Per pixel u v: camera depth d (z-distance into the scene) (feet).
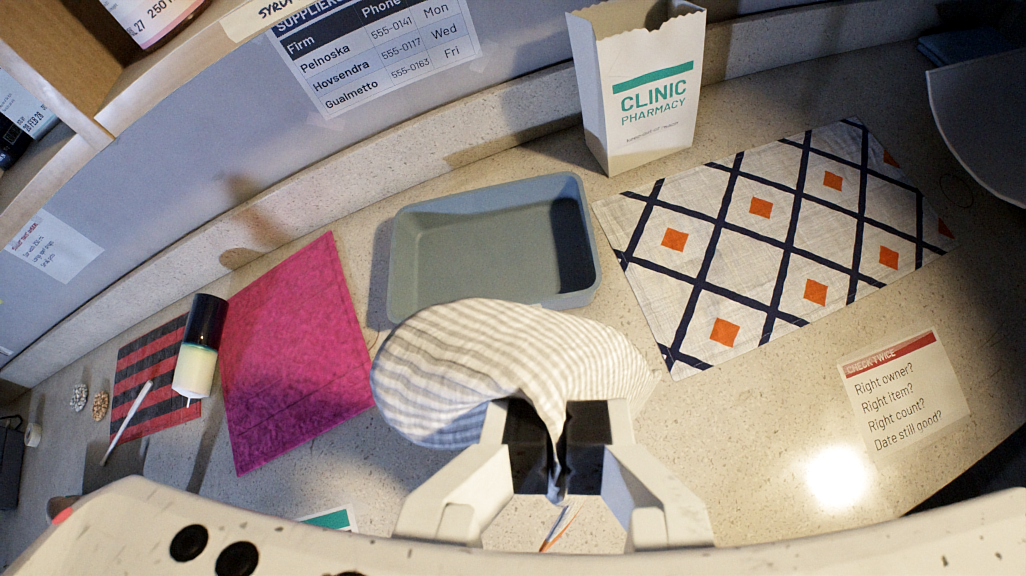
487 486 0.274
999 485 2.510
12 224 0.692
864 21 1.525
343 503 1.367
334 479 1.419
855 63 1.662
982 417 0.901
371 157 1.720
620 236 1.560
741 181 1.529
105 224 1.555
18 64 0.442
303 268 1.884
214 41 0.607
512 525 1.219
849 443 1.042
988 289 1.051
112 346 2.127
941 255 1.165
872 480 0.970
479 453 0.277
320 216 1.921
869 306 1.194
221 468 1.549
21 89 0.659
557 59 1.615
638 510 0.217
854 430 1.053
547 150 1.839
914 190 1.302
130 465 1.685
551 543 0.790
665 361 1.322
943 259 1.160
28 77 0.471
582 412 0.306
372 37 1.332
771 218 1.431
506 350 0.329
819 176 1.448
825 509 0.985
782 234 1.393
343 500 1.372
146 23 0.580
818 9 1.459
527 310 0.408
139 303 1.988
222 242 1.846
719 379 1.253
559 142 1.844
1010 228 1.095
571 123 1.846
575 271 1.542
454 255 1.704
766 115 1.646
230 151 1.533
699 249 1.456
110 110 0.618
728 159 1.589
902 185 1.327
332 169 1.709
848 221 1.338
